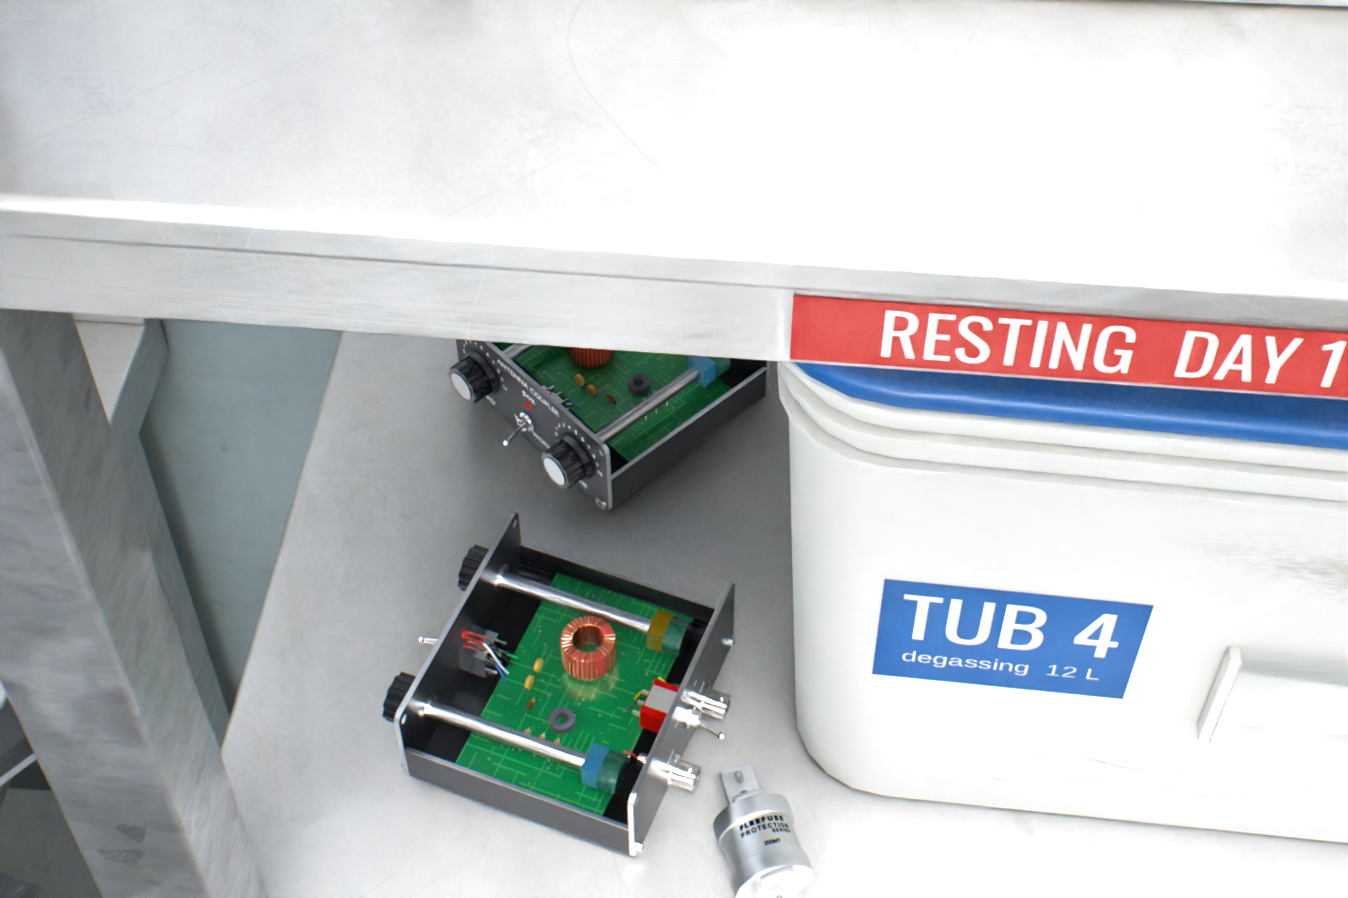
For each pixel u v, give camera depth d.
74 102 0.417
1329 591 0.596
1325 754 0.659
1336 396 0.419
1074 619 0.621
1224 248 0.401
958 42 0.443
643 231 0.398
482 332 0.420
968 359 0.417
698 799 0.728
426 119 0.418
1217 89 0.436
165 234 0.400
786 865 0.681
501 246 0.398
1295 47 0.447
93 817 0.582
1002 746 0.689
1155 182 0.414
